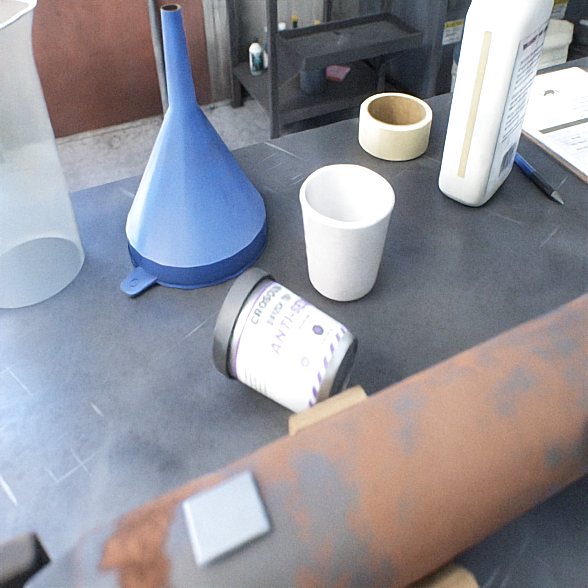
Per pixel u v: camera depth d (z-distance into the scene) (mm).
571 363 261
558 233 540
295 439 238
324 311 464
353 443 229
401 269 503
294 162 643
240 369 369
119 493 347
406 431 233
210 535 199
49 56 2469
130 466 361
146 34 2612
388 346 435
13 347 437
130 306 470
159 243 475
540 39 508
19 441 375
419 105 667
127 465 361
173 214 468
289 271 502
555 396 251
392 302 471
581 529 329
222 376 414
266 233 541
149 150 2579
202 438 376
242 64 2820
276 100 2336
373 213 478
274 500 211
